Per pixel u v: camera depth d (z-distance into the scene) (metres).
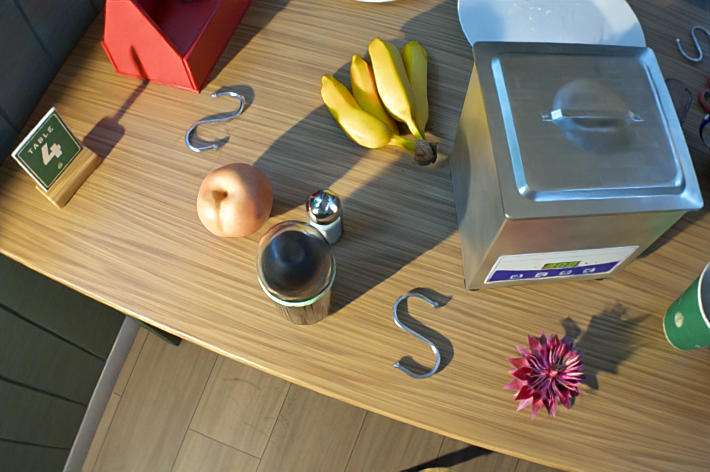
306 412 1.303
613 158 0.435
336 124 0.704
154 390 1.323
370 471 1.250
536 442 0.563
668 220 0.462
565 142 0.441
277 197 0.670
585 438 0.562
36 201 0.677
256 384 1.328
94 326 1.161
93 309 1.139
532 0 0.770
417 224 0.655
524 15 0.758
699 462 0.541
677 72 0.734
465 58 0.739
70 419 1.147
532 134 0.443
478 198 0.530
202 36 0.677
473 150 0.537
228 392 1.322
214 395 1.319
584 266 0.562
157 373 1.339
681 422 0.560
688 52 0.748
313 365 0.600
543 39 0.742
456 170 0.626
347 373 0.596
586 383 0.584
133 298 0.629
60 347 1.046
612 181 0.428
